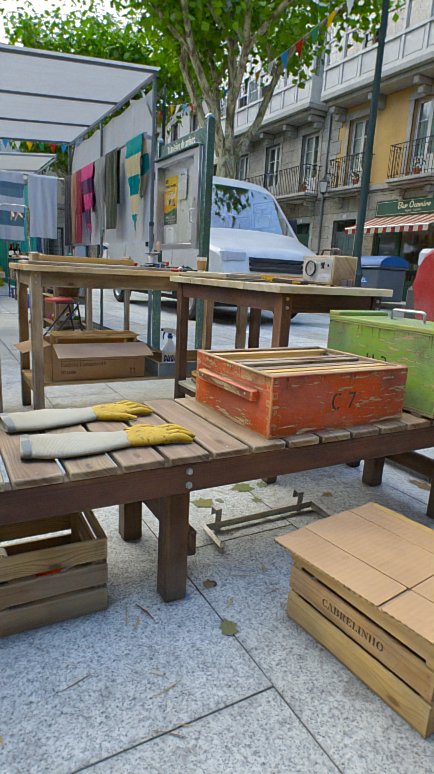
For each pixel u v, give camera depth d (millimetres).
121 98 4843
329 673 1085
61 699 983
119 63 3936
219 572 1427
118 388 3494
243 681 1051
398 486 2094
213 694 1015
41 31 13423
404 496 1999
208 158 3351
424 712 934
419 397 1572
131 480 1096
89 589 1304
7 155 7396
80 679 1033
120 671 1059
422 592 1007
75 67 3988
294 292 1853
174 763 869
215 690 1025
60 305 6588
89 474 1040
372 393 1447
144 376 2889
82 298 5898
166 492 1147
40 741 895
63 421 1288
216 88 11267
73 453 1083
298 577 1209
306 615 1196
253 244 7042
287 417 1305
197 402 1615
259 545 1580
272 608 1286
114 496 1084
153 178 4288
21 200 6567
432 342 1517
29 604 1235
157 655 1109
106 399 3190
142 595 1308
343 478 2145
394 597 994
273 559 1507
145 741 910
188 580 1382
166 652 1119
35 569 1130
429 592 1009
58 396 3199
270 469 1284
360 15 10591
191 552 1280
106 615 1226
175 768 860
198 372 1597
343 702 1013
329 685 1053
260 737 927
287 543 1163
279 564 1483
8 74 4073
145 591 1325
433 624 915
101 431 1283
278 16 8982
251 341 2928
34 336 2466
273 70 10700
